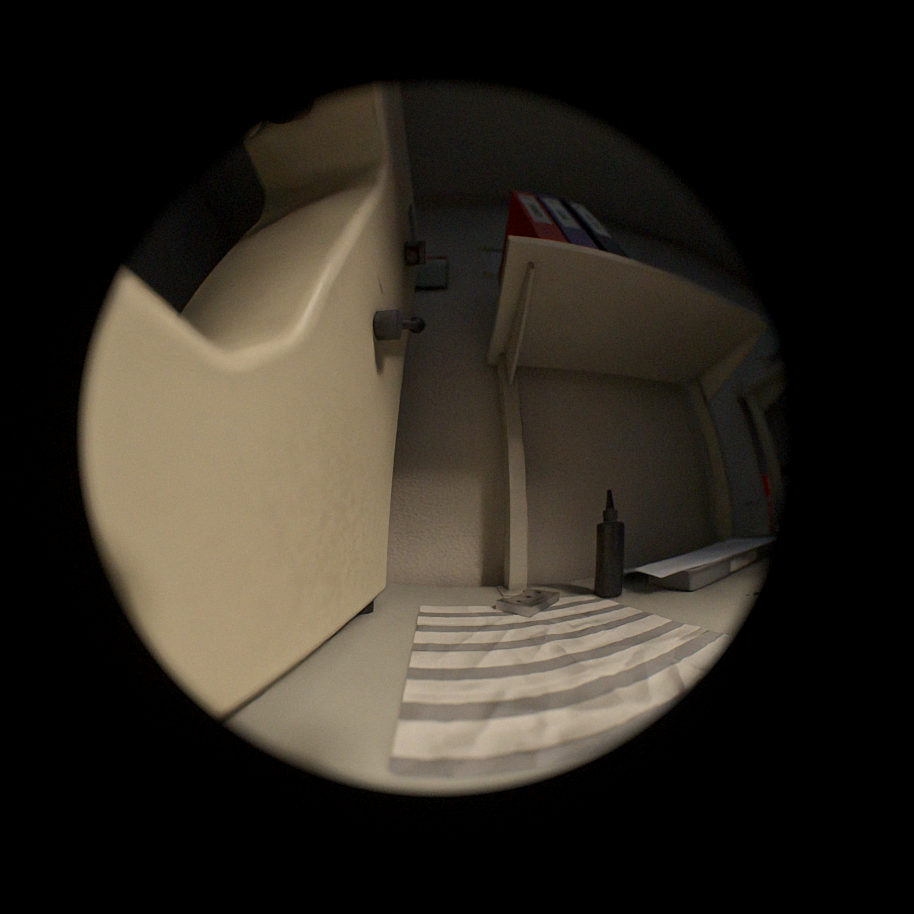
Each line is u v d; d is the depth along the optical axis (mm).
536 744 54
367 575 215
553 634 171
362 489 214
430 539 444
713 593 146
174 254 678
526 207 334
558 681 101
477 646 165
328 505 150
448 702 93
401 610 255
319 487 139
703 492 418
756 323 230
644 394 521
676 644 95
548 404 525
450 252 751
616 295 307
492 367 565
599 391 530
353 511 192
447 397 543
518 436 425
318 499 137
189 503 52
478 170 816
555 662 125
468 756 52
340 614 150
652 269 246
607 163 620
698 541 379
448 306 644
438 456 499
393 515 463
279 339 104
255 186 751
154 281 621
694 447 460
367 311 208
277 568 93
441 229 826
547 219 315
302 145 153
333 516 156
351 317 175
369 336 220
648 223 842
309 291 126
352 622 202
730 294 721
